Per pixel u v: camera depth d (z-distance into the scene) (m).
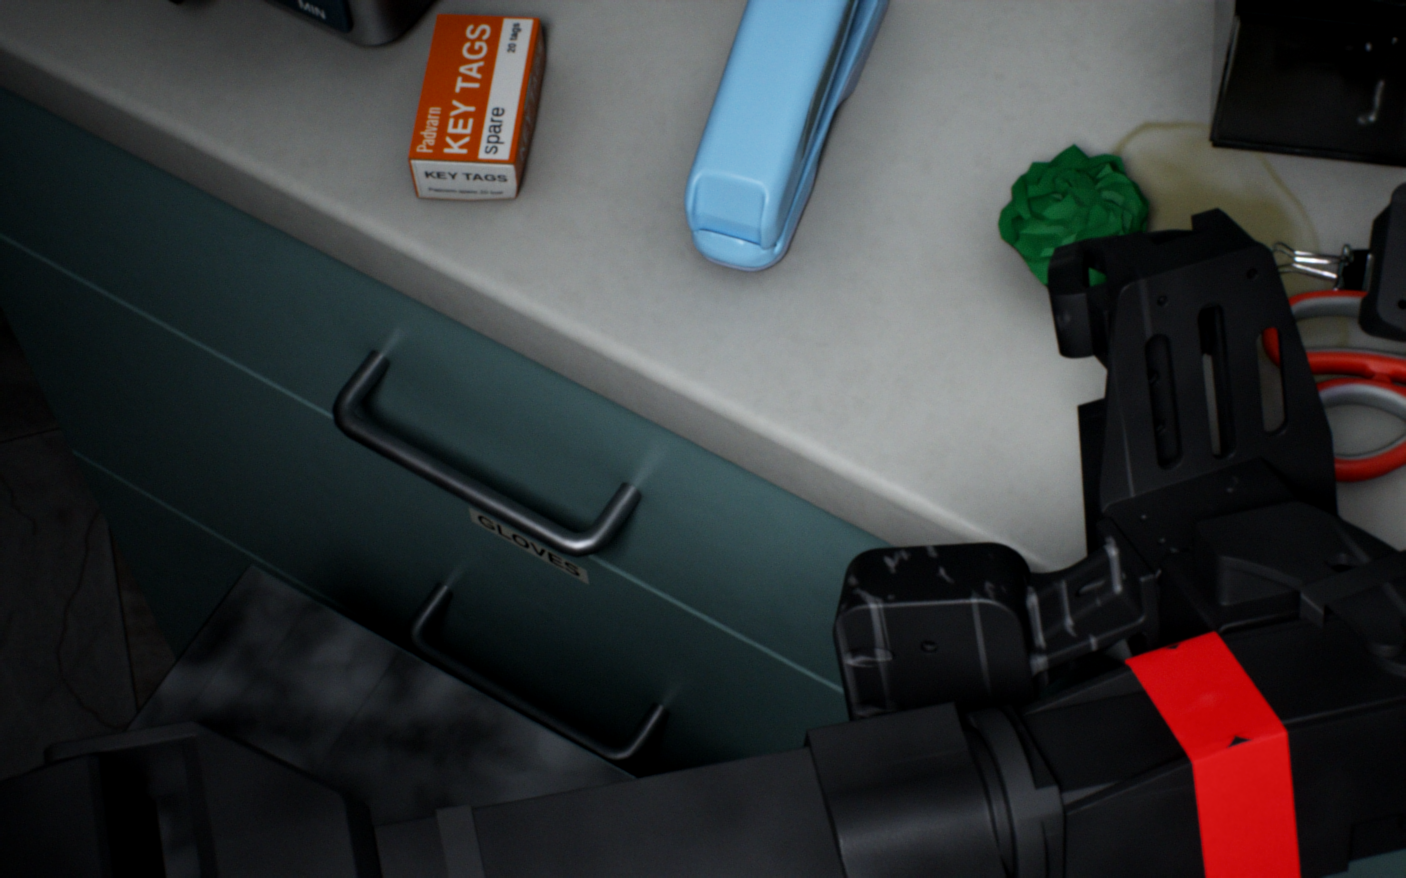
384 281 0.971
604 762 1.018
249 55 0.988
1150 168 0.942
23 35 0.999
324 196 0.951
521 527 1.043
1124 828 0.544
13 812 0.532
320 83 0.979
